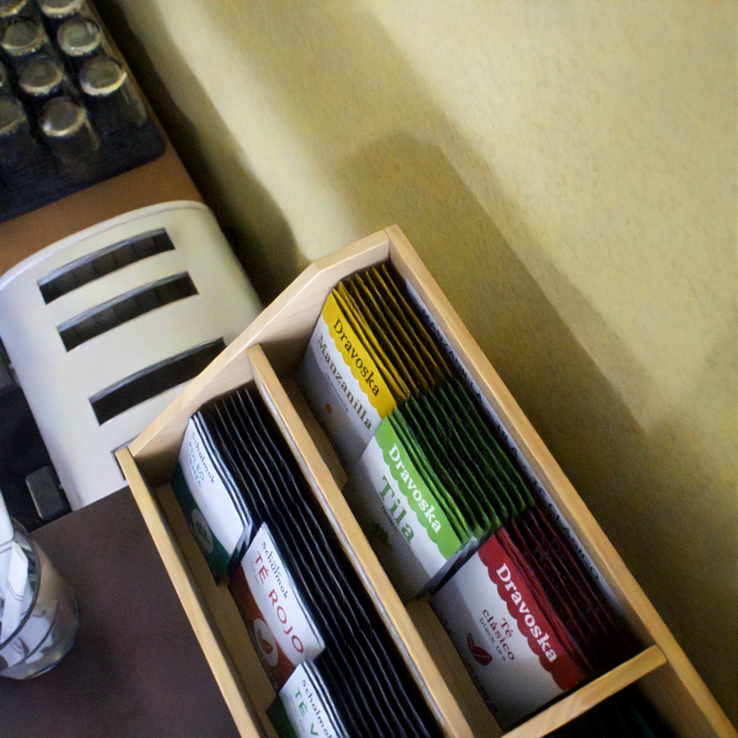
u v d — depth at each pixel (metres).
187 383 0.841
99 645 0.476
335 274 0.413
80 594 0.488
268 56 0.712
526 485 0.392
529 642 0.364
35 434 1.020
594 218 0.367
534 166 0.393
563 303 0.428
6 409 1.034
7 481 0.997
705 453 0.370
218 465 0.439
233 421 0.485
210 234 0.943
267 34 0.686
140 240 0.919
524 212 0.422
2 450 1.012
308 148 0.727
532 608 0.359
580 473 0.505
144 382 0.866
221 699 0.464
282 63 0.684
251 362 0.428
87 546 0.499
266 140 0.853
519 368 0.518
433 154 0.492
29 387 0.876
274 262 1.120
